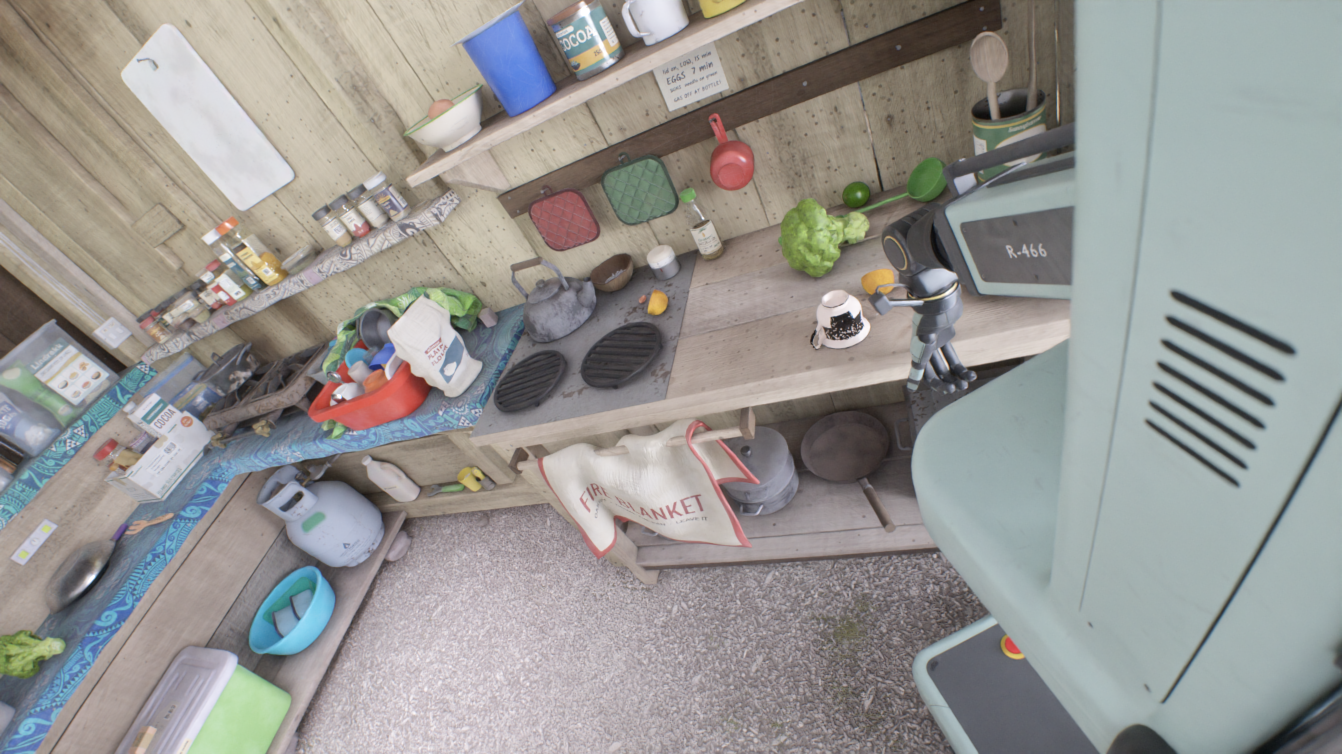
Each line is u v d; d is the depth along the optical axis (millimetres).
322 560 2251
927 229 574
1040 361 412
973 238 471
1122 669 241
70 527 1717
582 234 1318
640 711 1454
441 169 1074
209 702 1652
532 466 1191
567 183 1259
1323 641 125
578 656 1656
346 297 1688
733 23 812
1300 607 126
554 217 1299
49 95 1311
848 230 1031
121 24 1149
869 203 1156
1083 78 117
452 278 1559
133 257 1722
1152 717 233
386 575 2326
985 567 338
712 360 1016
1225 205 98
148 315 1871
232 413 1760
